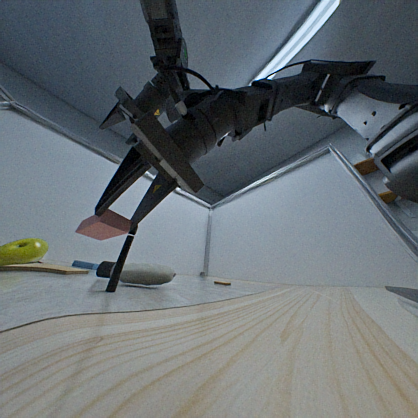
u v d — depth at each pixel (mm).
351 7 609
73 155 572
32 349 56
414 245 282
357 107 152
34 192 425
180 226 941
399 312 134
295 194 654
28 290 118
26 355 54
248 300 217
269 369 56
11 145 423
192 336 86
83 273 264
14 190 392
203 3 610
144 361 55
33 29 734
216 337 88
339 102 184
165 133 99
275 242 633
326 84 207
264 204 791
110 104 1110
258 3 602
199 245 1006
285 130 1297
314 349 71
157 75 191
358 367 58
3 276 163
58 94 1008
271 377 51
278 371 54
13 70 897
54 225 442
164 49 187
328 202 514
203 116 124
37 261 265
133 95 1051
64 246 445
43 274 187
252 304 190
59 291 126
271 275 577
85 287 163
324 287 368
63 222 468
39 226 408
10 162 407
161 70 96
